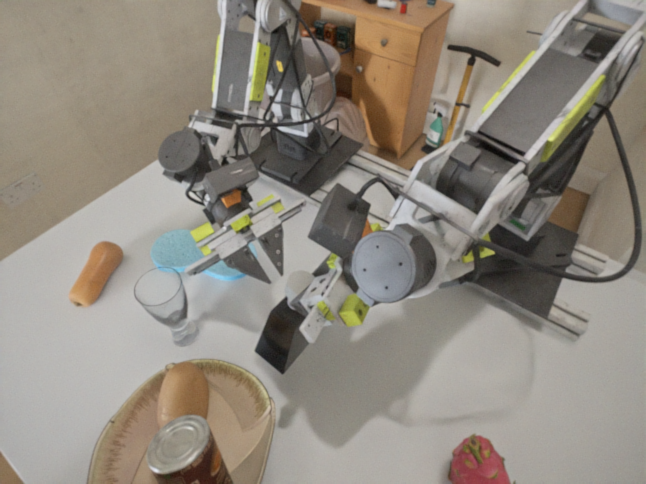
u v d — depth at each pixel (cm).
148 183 95.8
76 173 167.0
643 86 171.3
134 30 161.0
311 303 43.6
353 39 237.0
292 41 66.8
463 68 211.8
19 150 145.0
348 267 44.6
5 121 137.3
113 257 75.8
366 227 42.0
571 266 77.4
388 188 44.9
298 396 62.6
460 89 201.2
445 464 56.3
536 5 175.6
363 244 34.3
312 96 82.9
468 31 198.8
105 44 153.9
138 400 57.2
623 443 58.0
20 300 74.4
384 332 69.8
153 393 58.6
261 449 53.9
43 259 80.8
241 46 59.4
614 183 179.2
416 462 56.5
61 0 135.5
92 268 73.2
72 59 146.5
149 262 80.1
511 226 68.5
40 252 82.0
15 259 80.8
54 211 166.3
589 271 76.1
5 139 139.7
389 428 59.5
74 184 168.4
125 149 181.5
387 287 33.6
